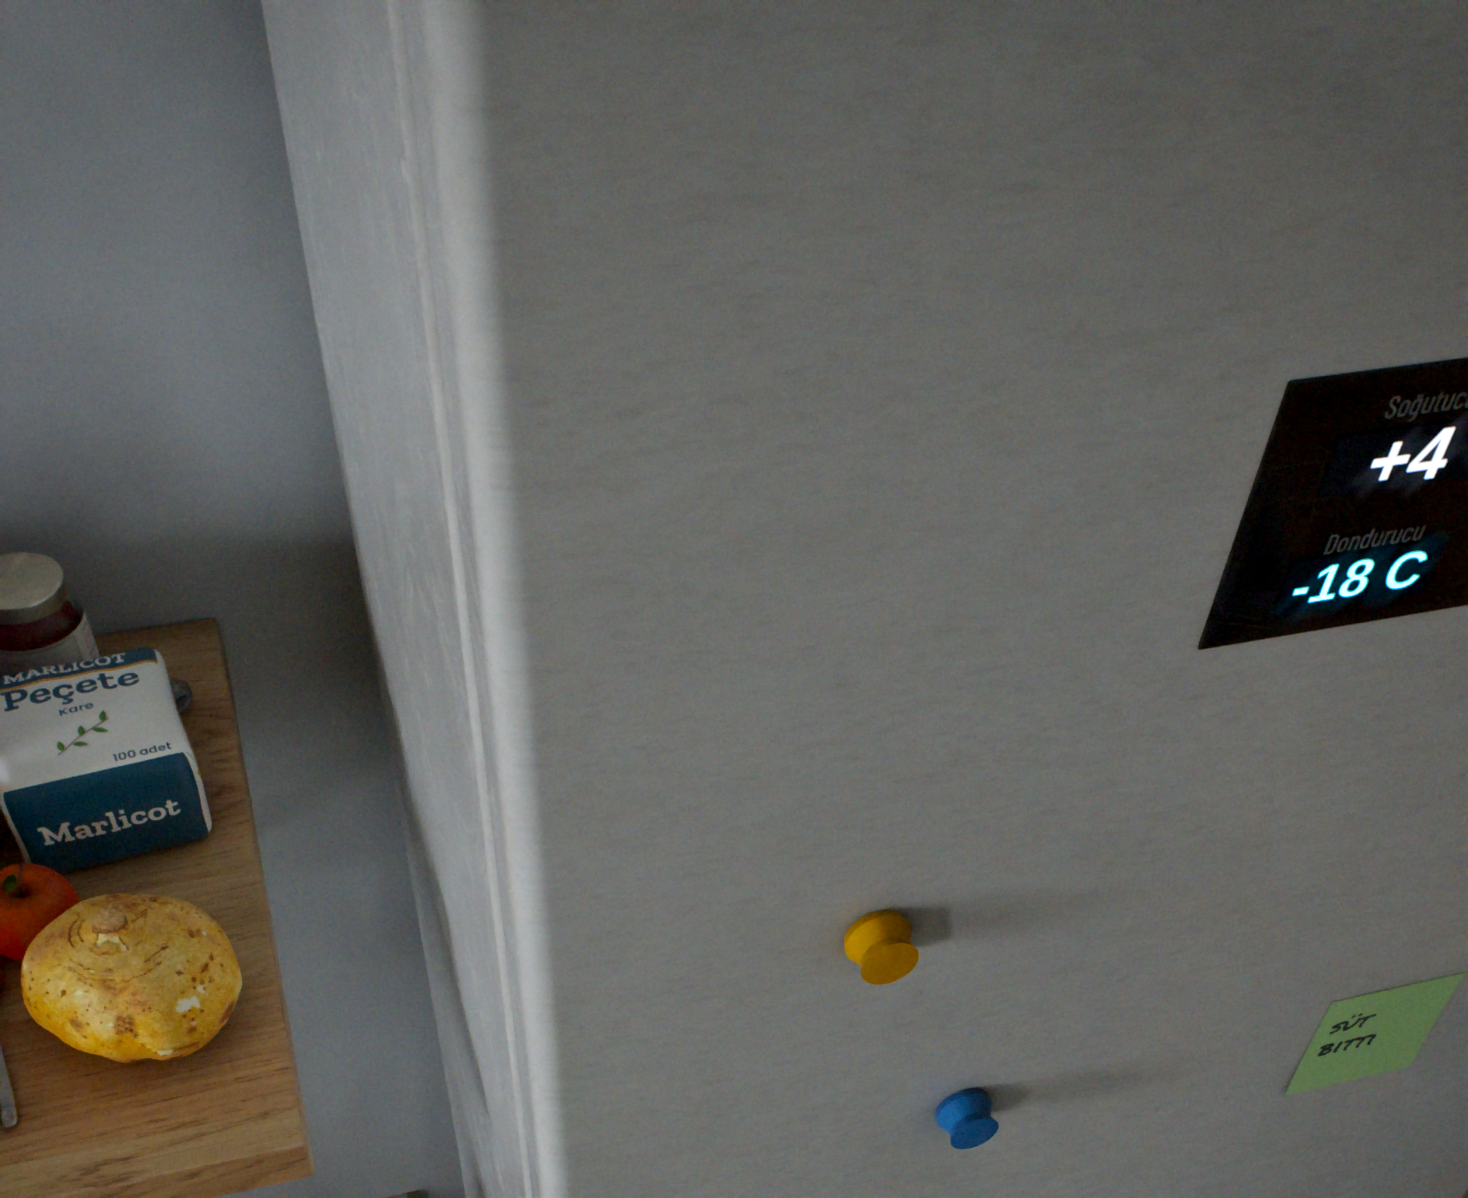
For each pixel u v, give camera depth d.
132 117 0.954
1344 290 0.454
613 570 0.456
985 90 0.380
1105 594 0.520
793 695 0.514
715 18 0.350
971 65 0.374
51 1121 0.937
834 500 0.460
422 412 0.509
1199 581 0.527
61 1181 0.912
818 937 0.617
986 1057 0.722
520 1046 0.658
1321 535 0.526
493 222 0.371
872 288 0.411
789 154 0.378
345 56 0.509
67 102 0.938
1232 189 0.419
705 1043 0.650
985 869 0.614
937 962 0.653
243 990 1.004
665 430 0.426
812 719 0.525
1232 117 0.404
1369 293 0.458
